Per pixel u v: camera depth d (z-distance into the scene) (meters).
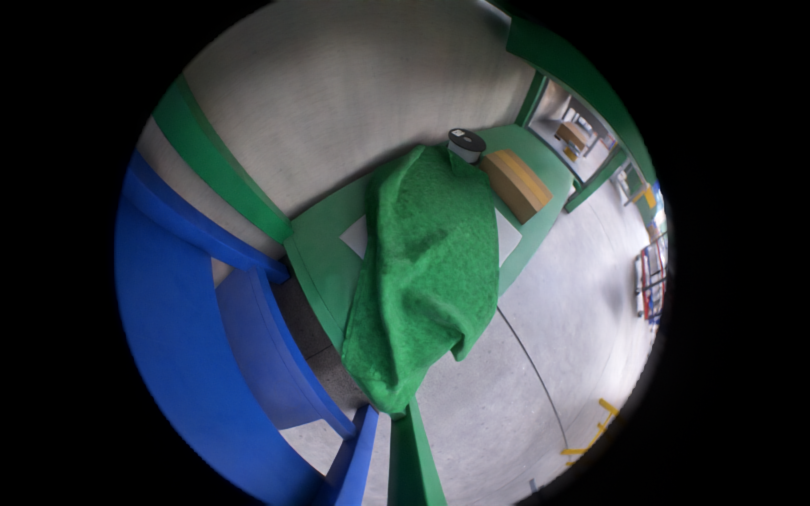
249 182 0.213
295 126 0.245
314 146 0.314
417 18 0.100
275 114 0.195
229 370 0.136
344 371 0.421
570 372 0.331
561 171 0.466
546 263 0.510
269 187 0.318
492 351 0.423
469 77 0.306
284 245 0.361
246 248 0.323
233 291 0.323
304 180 0.374
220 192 0.168
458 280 0.321
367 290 0.320
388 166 0.418
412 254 0.332
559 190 0.420
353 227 0.369
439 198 0.386
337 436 0.330
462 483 0.188
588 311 0.414
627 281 0.400
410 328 0.295
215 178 0.145
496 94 0.410
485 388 0.381
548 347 0.399
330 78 0.193
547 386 0.337
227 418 0.069
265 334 0.291
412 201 0.384
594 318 0.394
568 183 0.442
